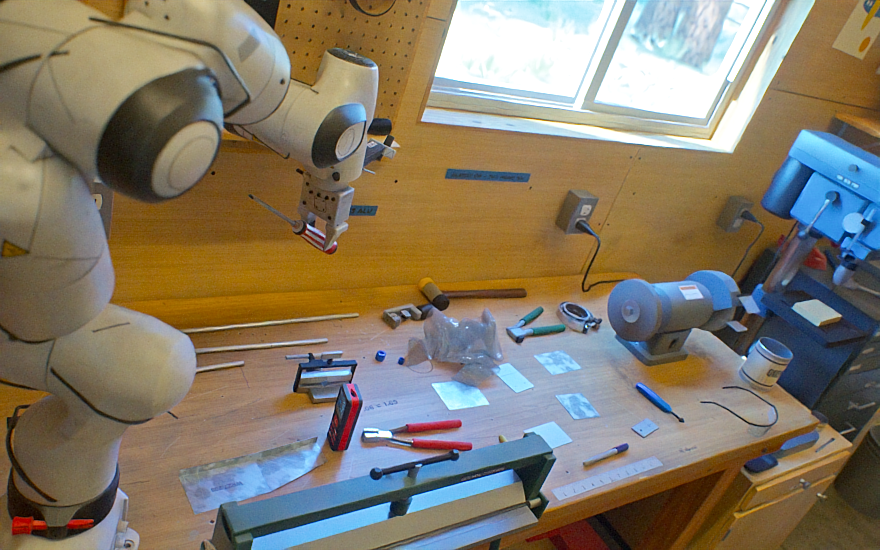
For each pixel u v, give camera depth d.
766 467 2.110
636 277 2.265
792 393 2.613
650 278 2.411
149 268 1.402
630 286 1.734
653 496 2.340
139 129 0.513
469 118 1.665
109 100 0.516
